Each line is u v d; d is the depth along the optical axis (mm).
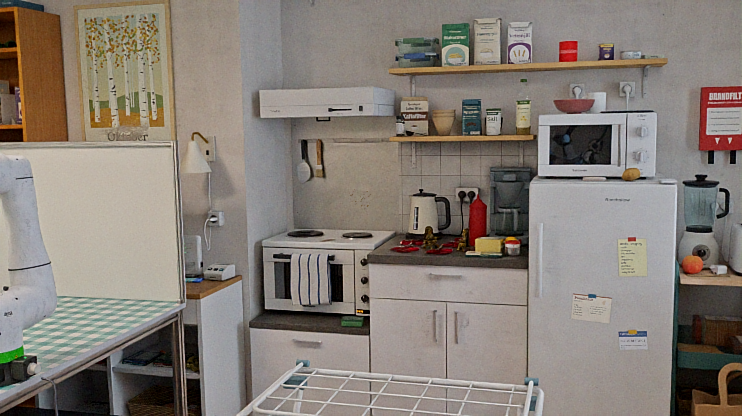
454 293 3079
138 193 2986
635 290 2817
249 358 3498
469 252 3088
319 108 3334
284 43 3772
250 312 3469
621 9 3306
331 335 3259
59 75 3557
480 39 3337
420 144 3627
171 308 2891
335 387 3284
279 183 3780
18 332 2087
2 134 3718
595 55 3360
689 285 3364
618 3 3306
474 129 3390
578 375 2916
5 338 2048
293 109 3370
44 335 2545
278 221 3775
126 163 2983
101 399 3711
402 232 3707
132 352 3397
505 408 3077
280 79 3771
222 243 3465
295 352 3319
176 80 3431
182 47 3402
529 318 2946
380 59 3642
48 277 2242
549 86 3432
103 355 2463
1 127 3390
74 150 3035
